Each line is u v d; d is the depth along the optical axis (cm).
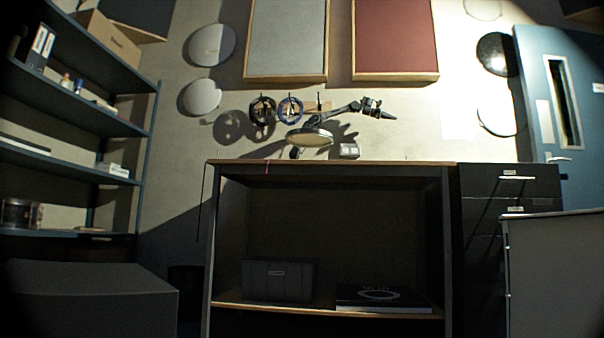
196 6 241.2
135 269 94.4
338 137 203.7
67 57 168.0
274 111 202.8
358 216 191.0
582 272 61.2
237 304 133.6
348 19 223.2
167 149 214.5
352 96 209.2
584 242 61.9
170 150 214.1
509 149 190.5
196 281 164.3
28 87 128.6
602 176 163.8
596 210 58.4
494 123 193.0
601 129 169.9
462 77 204.4
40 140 164.5
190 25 237.2
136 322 61.8
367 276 182.7
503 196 125.9
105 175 168.9
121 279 75.5
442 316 123.4
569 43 184.6
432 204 170.2
